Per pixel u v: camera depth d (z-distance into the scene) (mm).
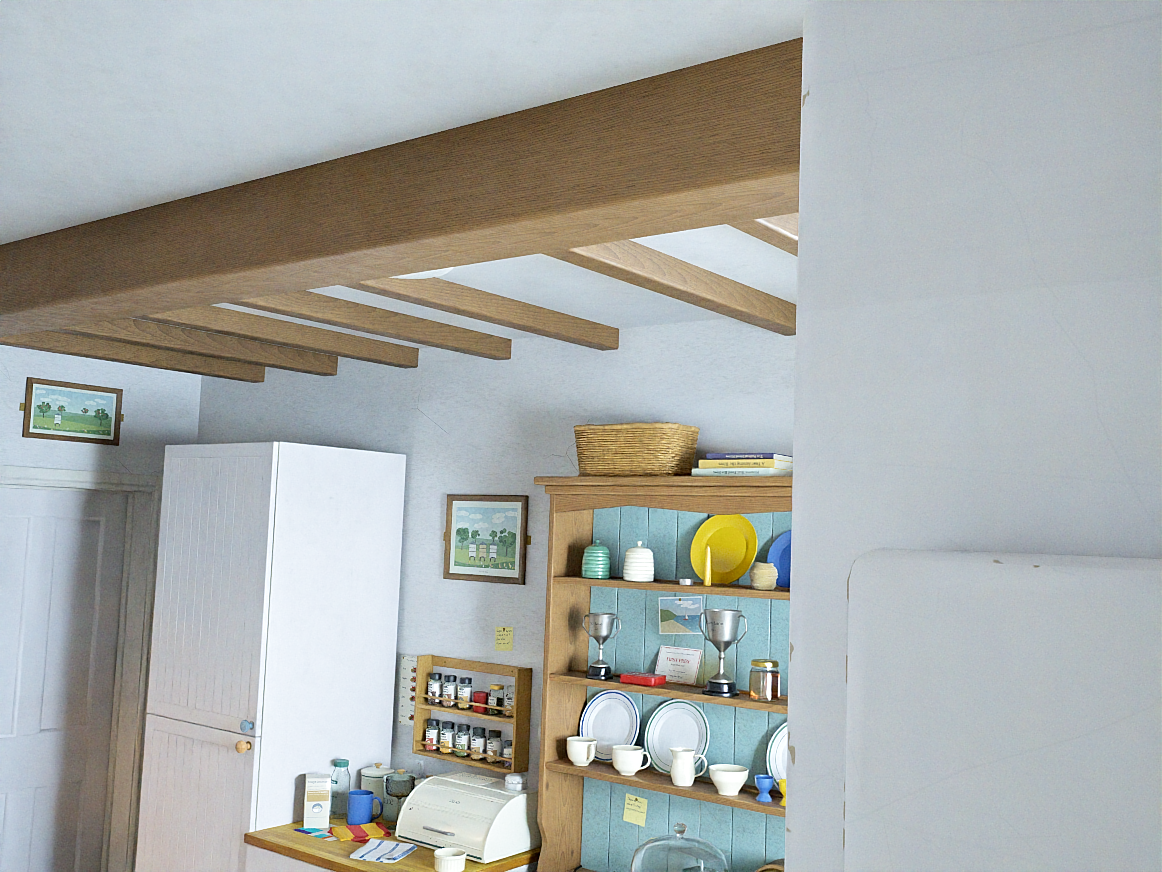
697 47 1472
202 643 3692
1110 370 167
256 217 2099
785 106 1436
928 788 158
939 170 185
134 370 4600
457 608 3813
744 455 2986
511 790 3374
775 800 2899
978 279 180
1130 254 166
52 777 4462
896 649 162
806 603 193
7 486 4309
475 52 1513
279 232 2052
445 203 1797
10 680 4355
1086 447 168
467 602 3787
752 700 2903
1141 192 166
